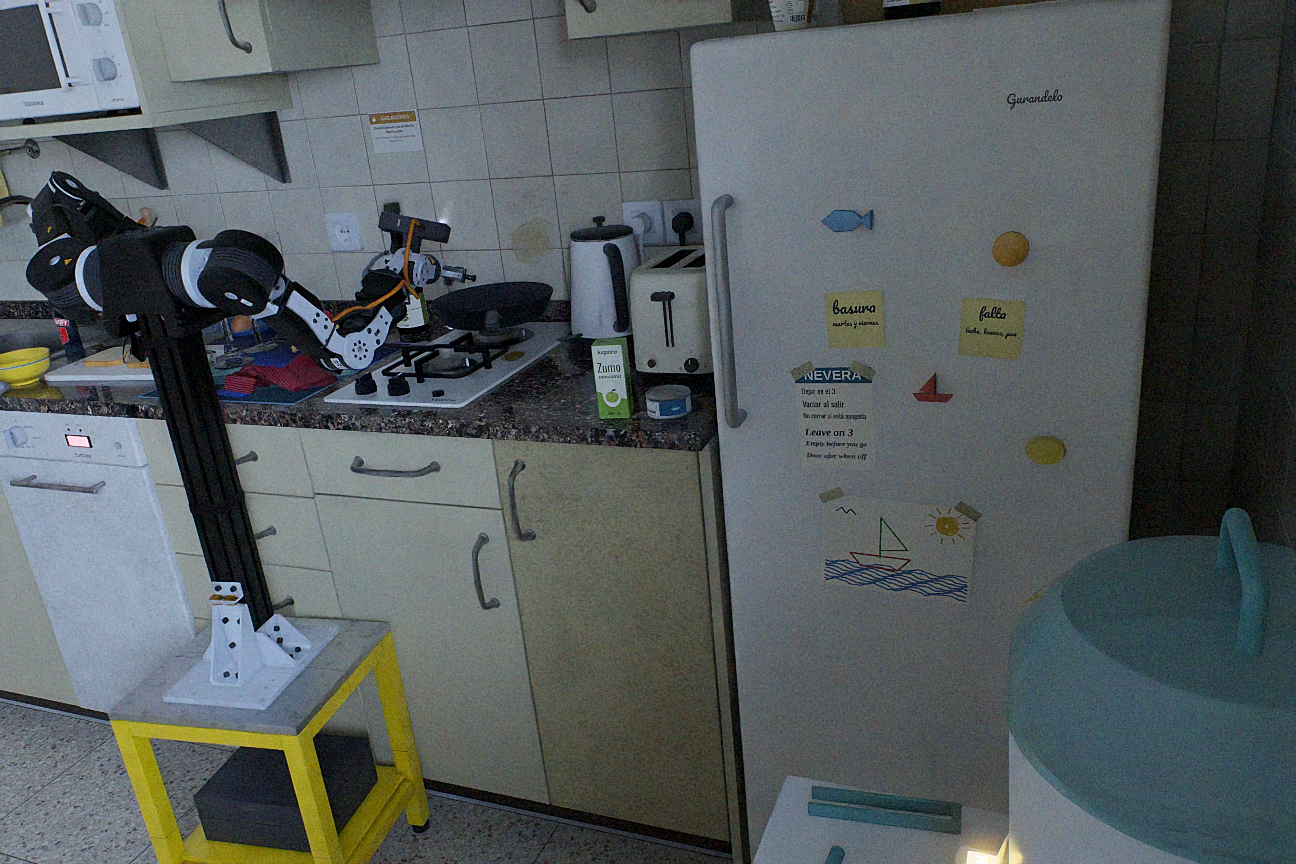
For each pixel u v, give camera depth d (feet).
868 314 4.337
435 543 5.911
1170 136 5.456
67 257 5.153
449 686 6.307
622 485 5.280
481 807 6.895
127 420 6.447
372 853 6.071
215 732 5.481
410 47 6.909
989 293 4.125
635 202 6.683
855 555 4.784
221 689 5.666
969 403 4.322
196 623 6.999
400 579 6.123
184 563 6.811
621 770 6.030
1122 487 4.215
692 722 5.693
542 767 6.267
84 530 7.030
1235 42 5.198
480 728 6.343
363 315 5.540
